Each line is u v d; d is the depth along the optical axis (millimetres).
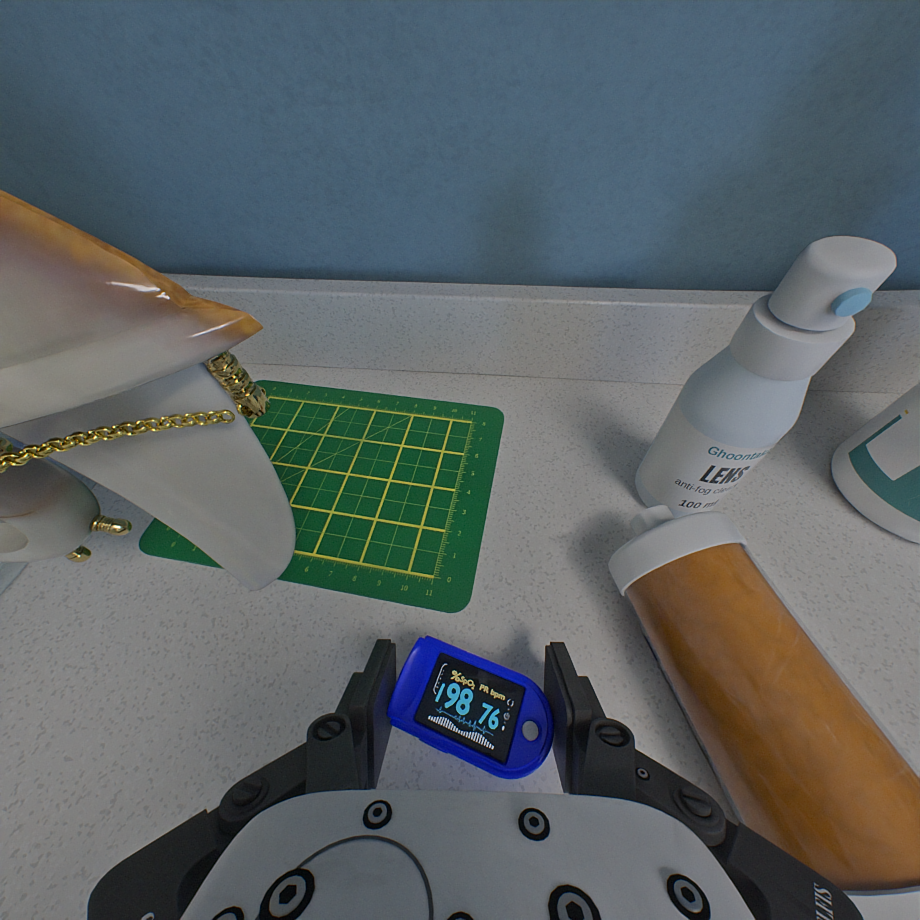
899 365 244
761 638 134
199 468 117
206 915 70
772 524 213
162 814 155
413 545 210
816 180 201
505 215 226
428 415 261
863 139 189
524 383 279
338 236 246
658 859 77
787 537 209
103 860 149
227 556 166
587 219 224
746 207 212
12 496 126
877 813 111
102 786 161
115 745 168
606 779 102
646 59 174
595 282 252
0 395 77
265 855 78
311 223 242
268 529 148
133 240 264
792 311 128
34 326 74
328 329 266
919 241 220
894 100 179
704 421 162
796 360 134
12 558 148
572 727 124
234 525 145
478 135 199
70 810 158
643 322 237
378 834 80
